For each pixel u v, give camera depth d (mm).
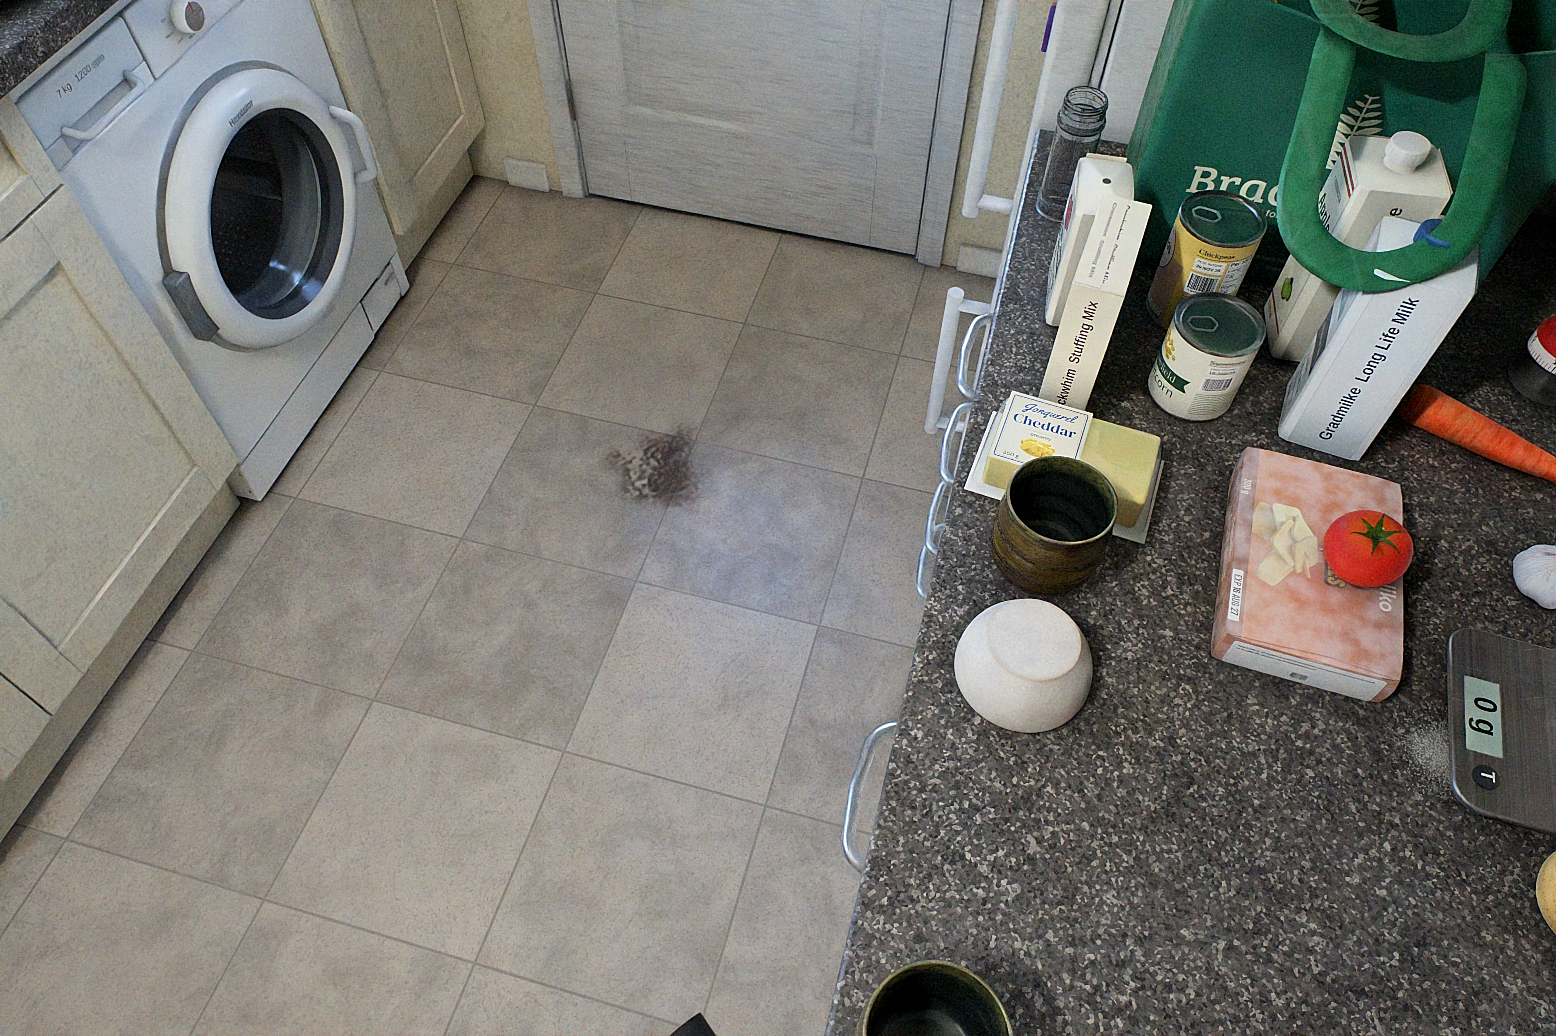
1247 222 948
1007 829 739
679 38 2158
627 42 2203
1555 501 908
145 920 1578
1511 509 903
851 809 856
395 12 2038
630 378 2207
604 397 2177
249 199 2072
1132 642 825
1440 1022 672
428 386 2188
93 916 1580
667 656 1839
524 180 2533
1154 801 752
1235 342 898
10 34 1281
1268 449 937
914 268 2409
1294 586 814
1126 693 800
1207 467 925
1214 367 898
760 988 1535
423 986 1531
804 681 1815
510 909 1593
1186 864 727
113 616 1670
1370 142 880
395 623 1870
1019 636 769
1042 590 825
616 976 1542
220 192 2080
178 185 1596
